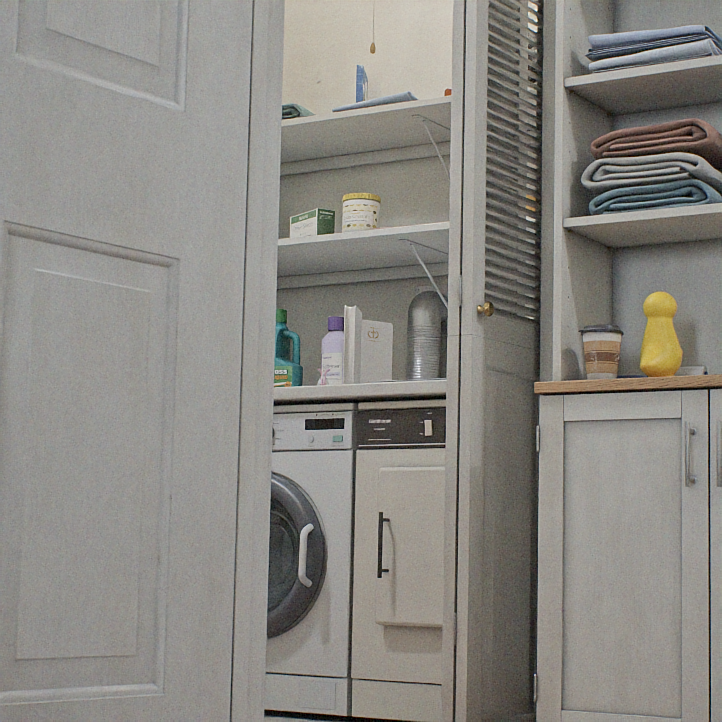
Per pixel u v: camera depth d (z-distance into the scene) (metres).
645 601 3.303
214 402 2.145
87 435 1.976
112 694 1.983
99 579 1.977
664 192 3.483
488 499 3.684
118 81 2.057
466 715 3.554
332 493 4.459
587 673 3.351
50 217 1.949
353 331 4.467
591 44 3.611
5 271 1.899
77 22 2.002
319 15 5.490
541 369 3.862
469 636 3.580
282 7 2.401
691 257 3.686
